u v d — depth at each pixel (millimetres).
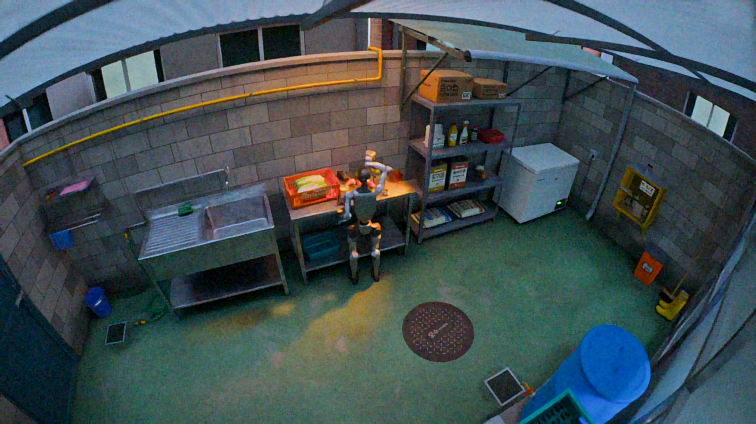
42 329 1668
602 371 1254
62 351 1880
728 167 2013
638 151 3277
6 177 1421
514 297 3181
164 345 2519
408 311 3065
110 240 2645
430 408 2238
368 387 2399
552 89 4061
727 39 374
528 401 1935
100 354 2251
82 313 2441
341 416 2177
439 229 3965
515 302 3125
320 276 3427
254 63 2530
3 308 1179
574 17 928
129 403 1935
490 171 4143
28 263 1656
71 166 2066
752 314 474
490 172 4119
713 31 386
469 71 3375
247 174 3018
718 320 919
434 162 3488
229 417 2062
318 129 3079
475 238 3992
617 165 3665
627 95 3204
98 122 2036
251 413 2122
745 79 538
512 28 1565
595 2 627
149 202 2678
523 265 3579
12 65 359
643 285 3172
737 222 1973
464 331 2855
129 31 685
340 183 3278
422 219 3681
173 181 2668
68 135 1916
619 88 3290
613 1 538
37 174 1868
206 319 2846
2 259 1285
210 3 709
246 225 3109
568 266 3540
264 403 2212
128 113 2154
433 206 4351
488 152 4219
